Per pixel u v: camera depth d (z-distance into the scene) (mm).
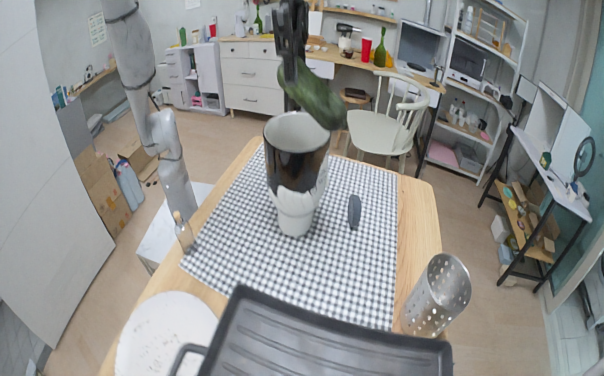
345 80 2234
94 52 2221
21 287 406
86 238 967
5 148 305
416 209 605
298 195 431
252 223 551
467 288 308
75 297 849
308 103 348
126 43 279
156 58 2822
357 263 487
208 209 575
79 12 1637
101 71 2471
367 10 1775
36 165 543
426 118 2116
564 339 680
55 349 597
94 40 2135
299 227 514
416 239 533
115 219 1288
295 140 521
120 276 1107
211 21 2285
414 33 1643
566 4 566
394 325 390
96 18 2012
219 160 1963
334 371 238
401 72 1507
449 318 288
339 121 352
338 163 729
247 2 2050
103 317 893
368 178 686
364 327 258
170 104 2892
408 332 365
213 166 1903
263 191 629
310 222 532
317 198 463
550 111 960
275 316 285
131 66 314
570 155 742
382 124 1475
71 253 836
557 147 792
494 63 1498
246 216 565
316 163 408
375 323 395
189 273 444
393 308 415
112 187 1231
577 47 576
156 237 634
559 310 856
